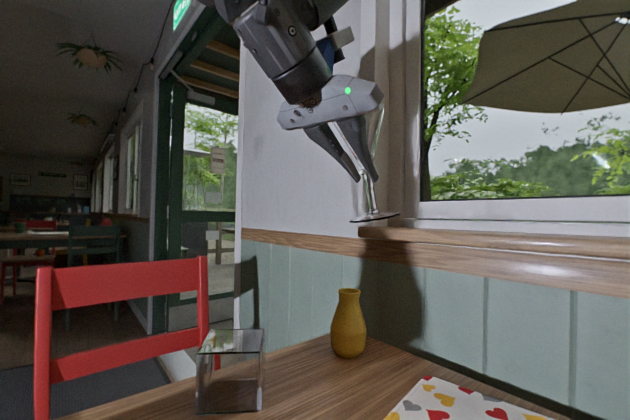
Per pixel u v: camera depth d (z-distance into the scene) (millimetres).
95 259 5343
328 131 342
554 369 411
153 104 2499
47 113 4544
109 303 2965
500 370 463
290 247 910
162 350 775
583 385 387
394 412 366
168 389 407
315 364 488
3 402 1451
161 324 2415
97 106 4199
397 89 693
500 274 466
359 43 721
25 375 1725
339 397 398
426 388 419
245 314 1117
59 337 2285
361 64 706
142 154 2806
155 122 2436
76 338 2277
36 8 2159
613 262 370
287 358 506
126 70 3111
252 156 1119
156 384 1688
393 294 620
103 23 2336
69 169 8530
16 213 7790
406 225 664
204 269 859
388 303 629
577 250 359
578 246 358
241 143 1180
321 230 807
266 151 1042
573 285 397
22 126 5282
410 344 585
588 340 385
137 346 738
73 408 1455
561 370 405
